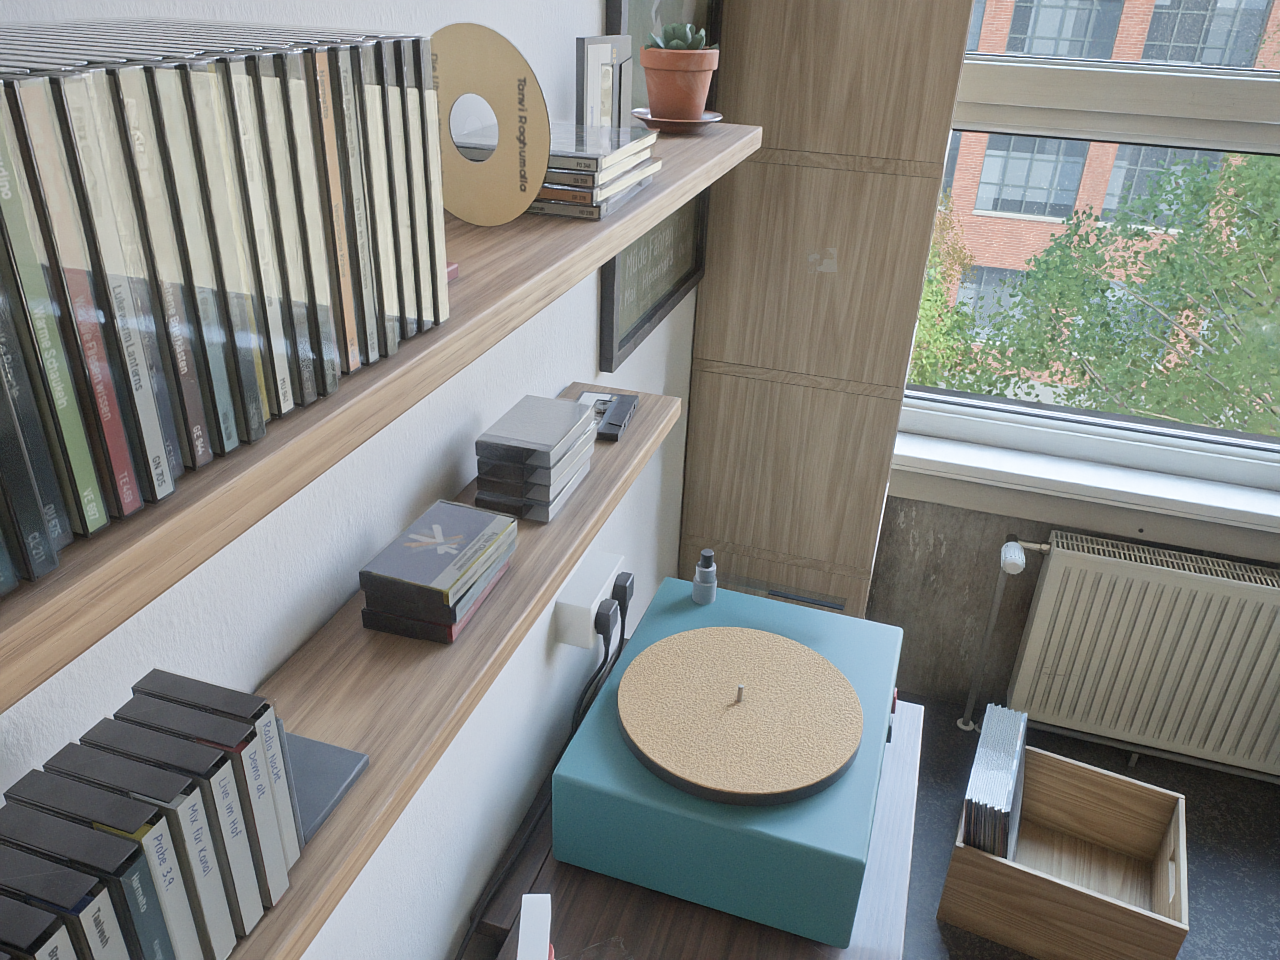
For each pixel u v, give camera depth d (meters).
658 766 1.061
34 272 0.245
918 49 1.362
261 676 0.636
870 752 1.126
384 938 0.890
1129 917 1.818
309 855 0.511
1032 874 1.875
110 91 0.261
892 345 1.558
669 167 0.826
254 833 0.454
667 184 0.762
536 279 0.528
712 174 0.875
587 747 1.117
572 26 0.938
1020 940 1.956
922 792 2.344
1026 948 1.957
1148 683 2.293
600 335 1.179
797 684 1.186
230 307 0.310
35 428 0.255
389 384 0.398
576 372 1.124
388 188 0.398
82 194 0.251
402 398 0.411
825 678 1.198
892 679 1.244
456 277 0.519
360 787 0.554
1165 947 1.810
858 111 1.421
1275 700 2.215
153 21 0.423
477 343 0.471
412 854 0.917
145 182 0.274
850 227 1.497
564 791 1.083
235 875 0.447
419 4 0.676
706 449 1.746
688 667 1.207
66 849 0.378
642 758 1.081
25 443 0.253
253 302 0.333
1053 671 2.365
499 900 1.106
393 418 0.406
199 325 0.302
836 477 1.691
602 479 0.894
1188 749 2.337
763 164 1.496
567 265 0.568
